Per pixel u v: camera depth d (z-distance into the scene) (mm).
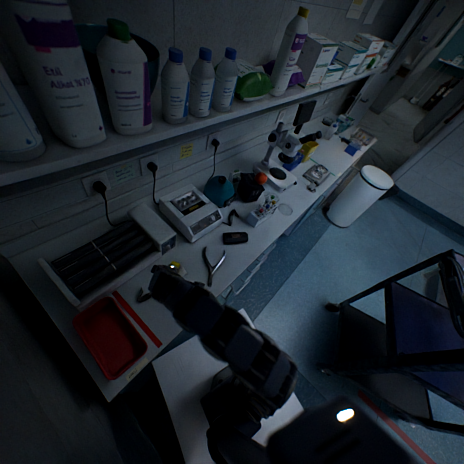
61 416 530
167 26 659
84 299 687
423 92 7032
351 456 162
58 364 732
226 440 448
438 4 2187
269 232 1115
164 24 650
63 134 418
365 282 2253
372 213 3019
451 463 1519
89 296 696
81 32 504
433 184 3098
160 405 1304
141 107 477
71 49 343
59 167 423
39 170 402
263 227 1125
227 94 649
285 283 2013
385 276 2372
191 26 711
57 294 723
